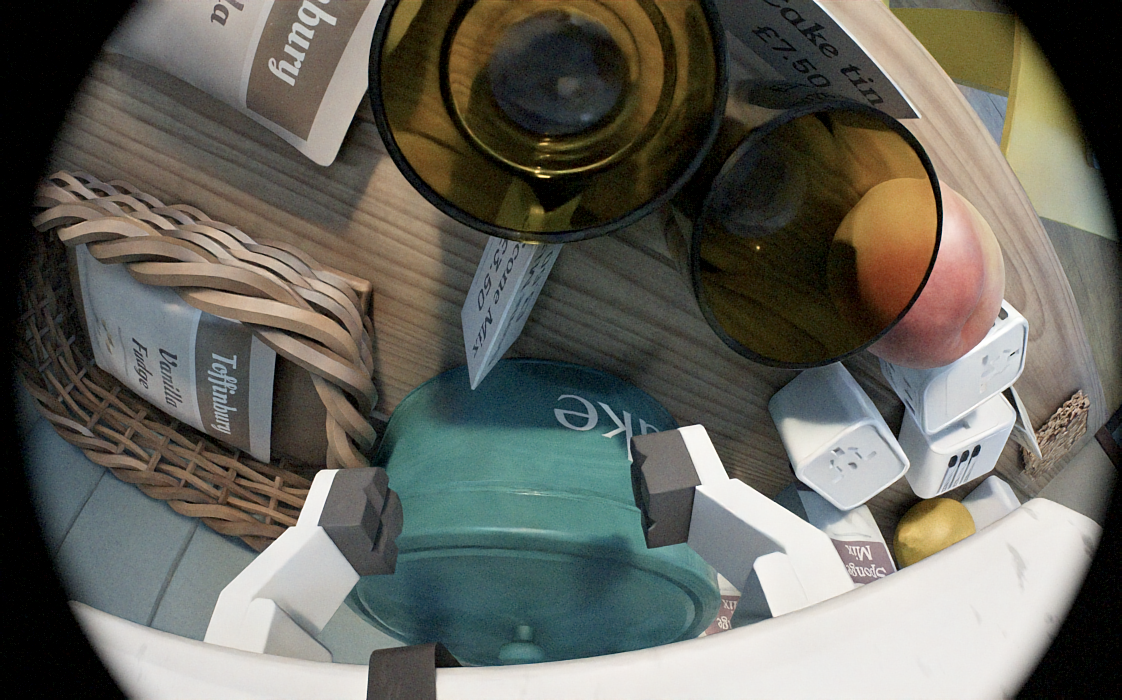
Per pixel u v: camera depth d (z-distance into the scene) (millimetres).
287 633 56
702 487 74
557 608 188
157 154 154
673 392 242
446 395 217
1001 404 207
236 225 182
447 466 177
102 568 180
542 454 179
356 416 159
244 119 152
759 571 57
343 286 188
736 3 116
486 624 205
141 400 240
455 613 198
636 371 234
